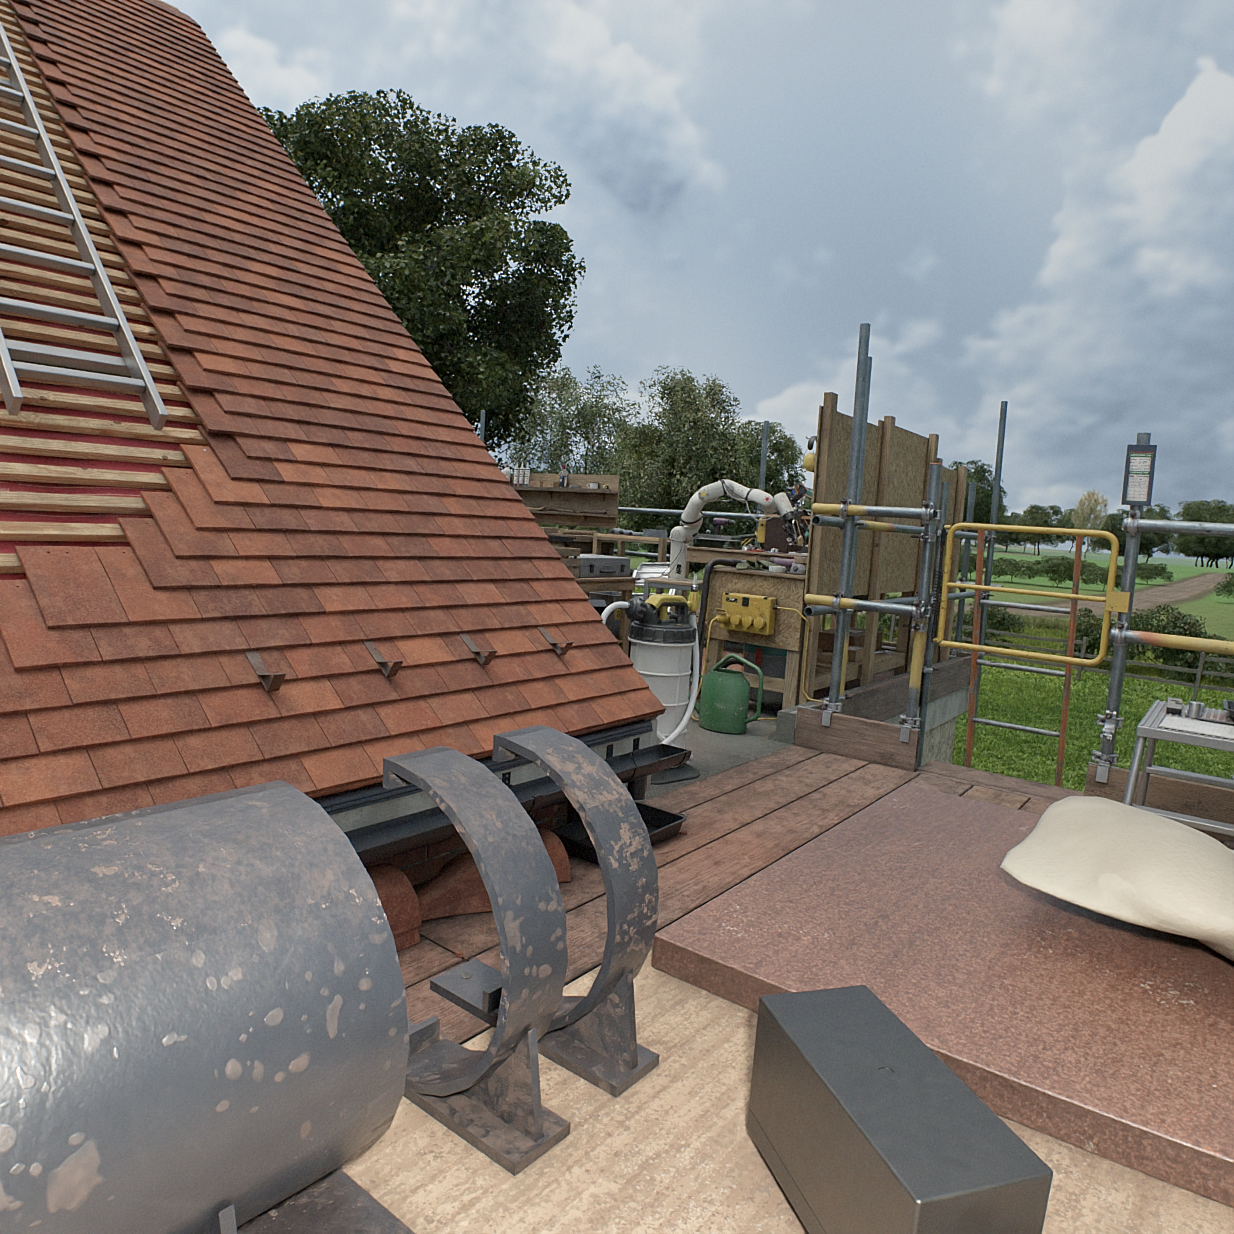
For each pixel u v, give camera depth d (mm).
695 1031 364
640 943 330
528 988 277
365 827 1970
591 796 328
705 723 4294
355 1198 252
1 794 1419
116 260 2760
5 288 2339
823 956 401
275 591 2160
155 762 1642
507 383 37011
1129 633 3176
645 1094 320
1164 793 3130
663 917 2196
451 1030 1643
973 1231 203
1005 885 496
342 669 2112
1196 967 402
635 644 3413
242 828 238
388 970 235
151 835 223
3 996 170
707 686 4280
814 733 4025
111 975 186
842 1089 240
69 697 1620
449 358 32175
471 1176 272
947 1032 341
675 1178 277
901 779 3601
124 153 3205
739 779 3469
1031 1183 206
